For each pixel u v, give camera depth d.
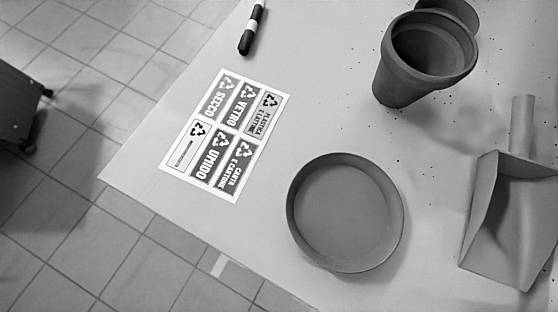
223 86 0.395
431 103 0.395
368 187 0.343
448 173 0.356
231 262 1.054
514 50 0.435
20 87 1.131
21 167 1.174
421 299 0.301
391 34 0.301
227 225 0.325
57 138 1.228
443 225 0.331
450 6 0.454
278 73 0.408
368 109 0.389
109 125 1.257
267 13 0.452
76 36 1.444
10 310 0.979
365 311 0.295
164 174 0.347
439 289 0.305
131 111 1.287
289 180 0.347
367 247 0.316
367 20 0.451
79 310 0.984
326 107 0.388
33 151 1.188
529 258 0.308
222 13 1.528
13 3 1.520
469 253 0.316
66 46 1.419
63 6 1.520
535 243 0.307
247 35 0.409
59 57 1.391
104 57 1.398
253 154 0.358
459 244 0.323
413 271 0.311
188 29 1.479
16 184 1.147
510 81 0.412
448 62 0.331
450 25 0.319
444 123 0.383
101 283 1.017
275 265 0.310
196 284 1.024
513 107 0.353
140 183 0.342
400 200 0.316
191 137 0.364
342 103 0.391
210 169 0.349
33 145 1.176
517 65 0.424
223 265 1.049
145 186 0.340
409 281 0.307
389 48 0.296
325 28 0.443
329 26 0.445
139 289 1.013
